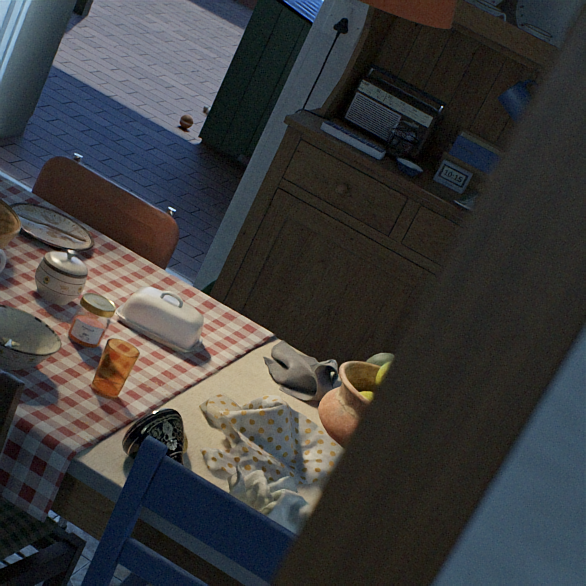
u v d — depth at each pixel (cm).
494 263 43.2
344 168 438.8
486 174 451.8
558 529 44.4
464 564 45.8
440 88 464.1
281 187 448.1
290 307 457.0
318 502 47.2
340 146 435.7
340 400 273.7
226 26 965.3
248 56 682.3
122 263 314.6
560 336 42.9
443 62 461.8
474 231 43.2
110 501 242.1
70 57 743.3
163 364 278.7
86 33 798.6
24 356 246.5
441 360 44.5
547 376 43.4
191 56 852.3
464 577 45.9
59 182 332.9
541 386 43.5
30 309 275.8
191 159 676.8
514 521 44.8
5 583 253.2
